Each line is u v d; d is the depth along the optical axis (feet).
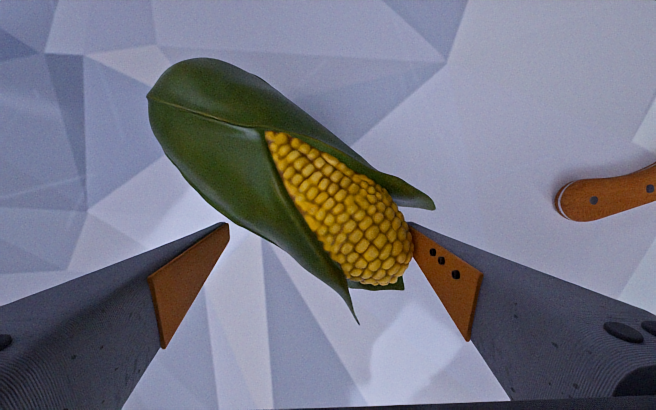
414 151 0.703
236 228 0.711
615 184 0.662
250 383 0.740
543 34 0.686
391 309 0.731
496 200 0.714
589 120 0.702
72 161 0.695
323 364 0.739
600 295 0.177
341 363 0.739
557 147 0.706
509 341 0.191
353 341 0.736
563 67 0.692
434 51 0.686
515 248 0.723
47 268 0.713
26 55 0.676
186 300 0.263
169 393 0.740
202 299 0.723
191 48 0.679
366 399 0.747
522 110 0.699
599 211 0.665
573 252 0.726
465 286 0.241
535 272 0.215
